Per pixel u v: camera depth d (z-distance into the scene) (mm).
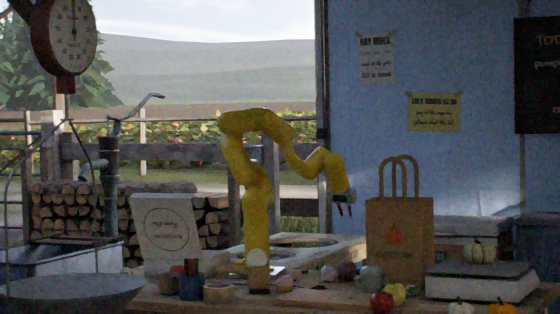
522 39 5565
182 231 3929
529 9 5545
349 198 3945
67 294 3267
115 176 6771
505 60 5652
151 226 3967
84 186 8414
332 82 6078
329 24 6065
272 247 5043
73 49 3054
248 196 3975
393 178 3817
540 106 5546
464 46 5741
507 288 3329
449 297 3410
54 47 2973
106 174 6760
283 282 3655
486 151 5725
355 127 6035
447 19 5772
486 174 5732
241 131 3928
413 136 5893
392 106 5935
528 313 3229
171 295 3652
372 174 6009
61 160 9135
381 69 5947
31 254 6454
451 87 5785
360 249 5138
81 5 3088
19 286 3203
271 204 4071
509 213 5692
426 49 5832
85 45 3107
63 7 3010
